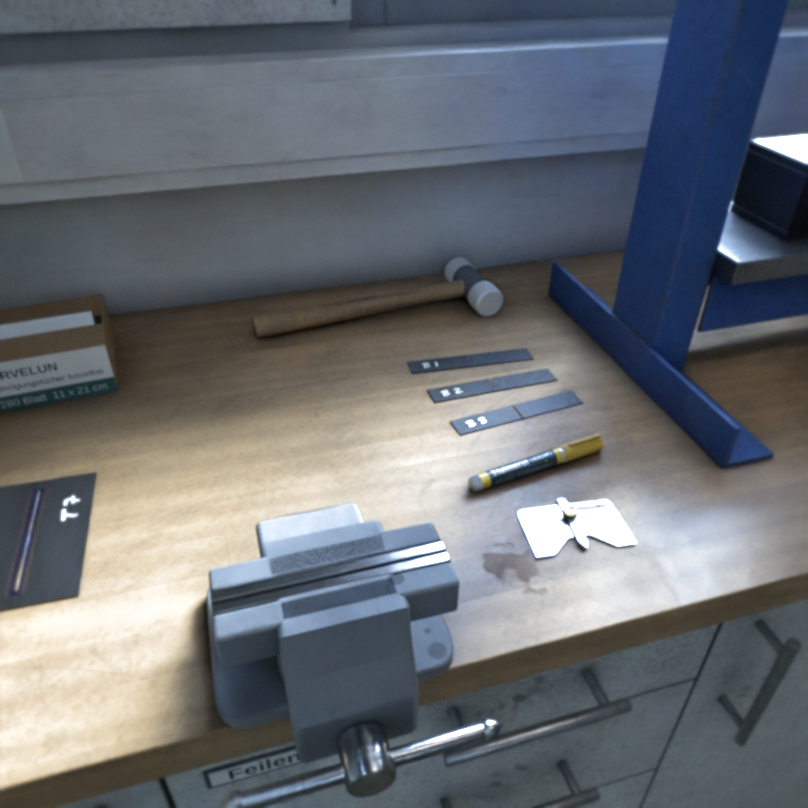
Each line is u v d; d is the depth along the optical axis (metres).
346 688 0.399
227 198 0.885
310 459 0.689
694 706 0.735
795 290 0.768
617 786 0.801
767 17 0.583
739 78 0.608
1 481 0.662
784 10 0.584
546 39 0.881
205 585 0.563
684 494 0.651
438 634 0.511
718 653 0.681
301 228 0.935
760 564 0.584
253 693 0.472
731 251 0.710
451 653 0.499
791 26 0.972
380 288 0.989
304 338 0.877
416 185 0.947
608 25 0.898
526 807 0.760
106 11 0.725
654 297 0.747
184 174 0.799
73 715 0.474
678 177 0.678
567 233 1.060
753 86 0.616
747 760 0.875
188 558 0.586
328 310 0.886
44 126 0.728
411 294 0.919
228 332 0.888
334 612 0.393
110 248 0.879
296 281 0.977
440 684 0.511
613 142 0.930
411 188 0.948
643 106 0.909
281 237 0.935
